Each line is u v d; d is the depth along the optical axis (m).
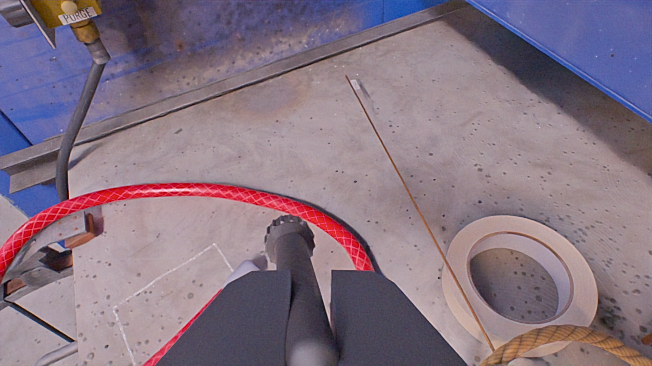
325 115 0.508
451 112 0.491
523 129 0.463
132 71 0.497
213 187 0.429
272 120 0.511
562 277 0.334
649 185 0.401
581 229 0.378
